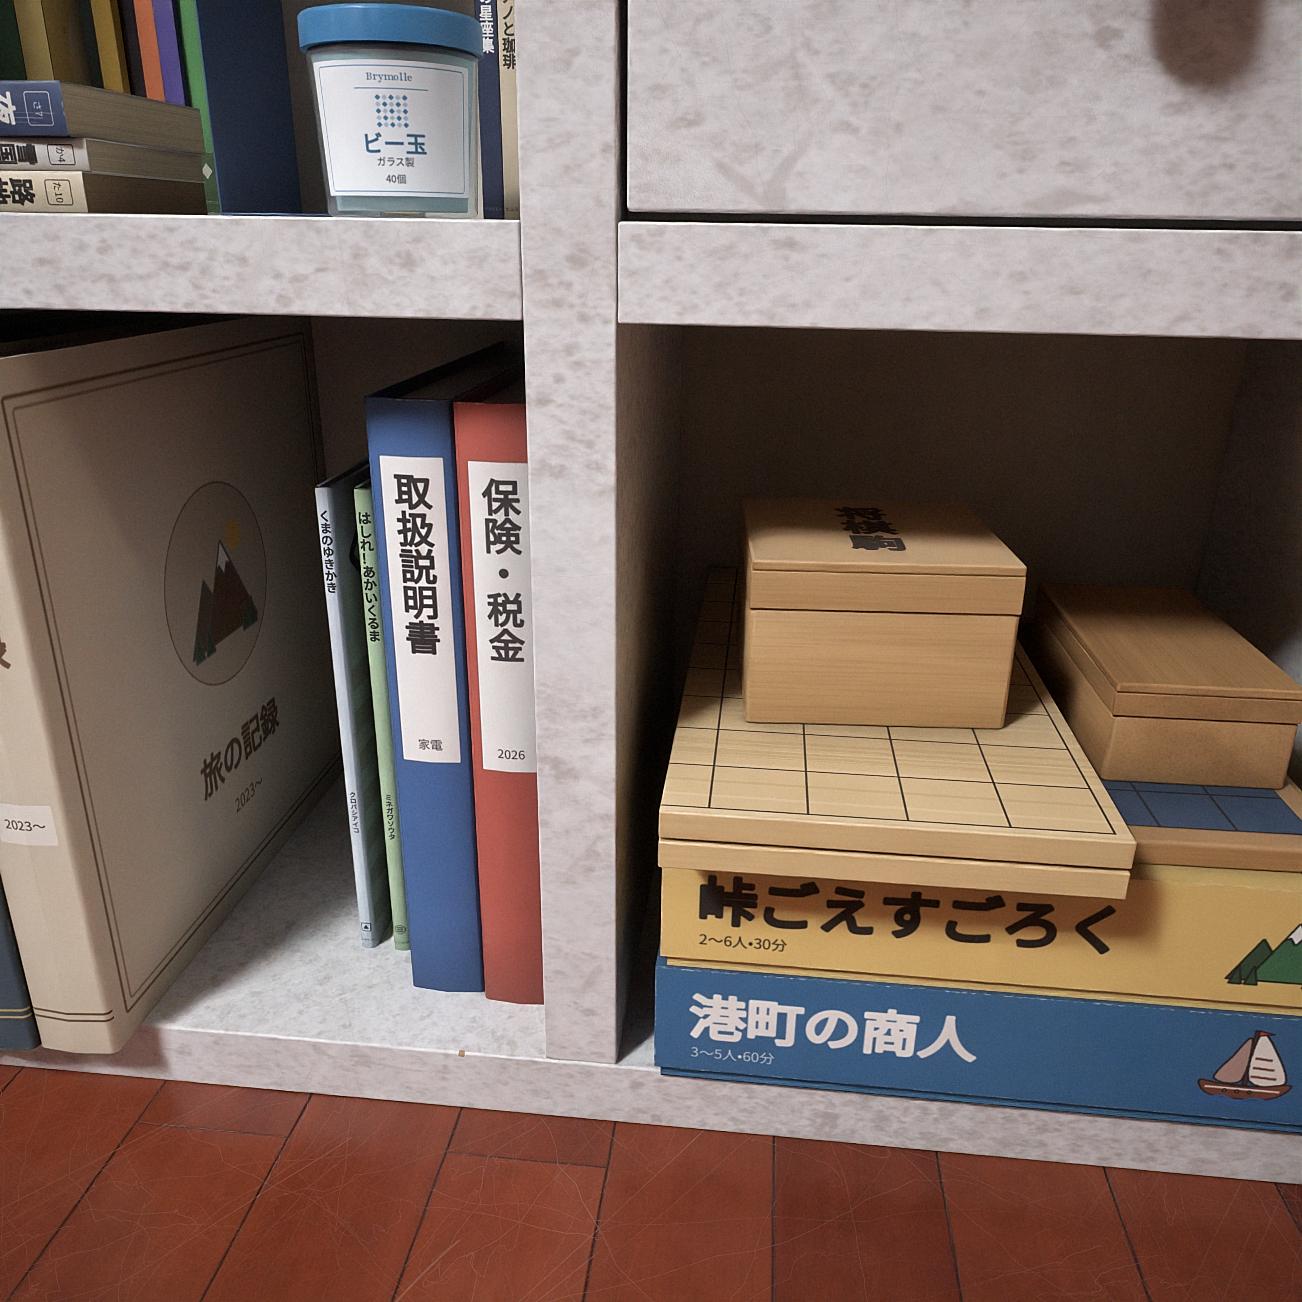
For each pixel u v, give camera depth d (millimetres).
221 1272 451
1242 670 495
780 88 361
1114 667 496
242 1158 505
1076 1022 472
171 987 565
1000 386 668
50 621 454
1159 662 502
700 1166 505
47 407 445
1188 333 373
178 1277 448
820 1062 495
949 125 360
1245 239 361
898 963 471
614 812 466
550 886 483
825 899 463
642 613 529
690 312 388
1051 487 687
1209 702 479
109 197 430
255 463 629
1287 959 449
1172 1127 495
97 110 422
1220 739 485
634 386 452
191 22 543
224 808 613
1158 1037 470
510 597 476
